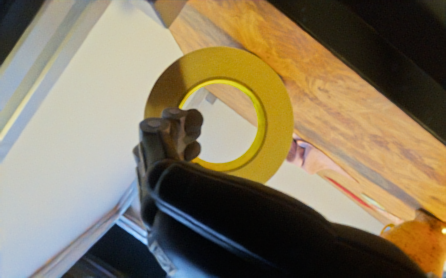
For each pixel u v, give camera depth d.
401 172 0.215
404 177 0.222
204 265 0.082
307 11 0.118
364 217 1.045
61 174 0.343
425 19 0.130
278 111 0.205
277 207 0.072
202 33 0.250
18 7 0.113
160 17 0.134
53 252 0.577
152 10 0.126
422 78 0.123
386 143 0.177
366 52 0.121
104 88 0.296
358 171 0.348
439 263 0.260
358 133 0.200
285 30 0.130
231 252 0.078
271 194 0.075
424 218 0.281
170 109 0.130
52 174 0.319
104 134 0.390
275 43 0.153
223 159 1.005
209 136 0.997
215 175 0.083
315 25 0.119
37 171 0.281
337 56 0.121
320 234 0.067
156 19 0.141
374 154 0.222
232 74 0.197
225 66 0.195
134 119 0.479
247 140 1.003
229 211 0.074
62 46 0.140
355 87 0.134
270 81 0.201
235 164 0.216
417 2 0.130
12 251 0.361
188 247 0.085
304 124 0.312
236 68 0.196
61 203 0.416
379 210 0.610
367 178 0.349
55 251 0.587
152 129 0.109
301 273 0.066
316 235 0.067
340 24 0.119
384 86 0.122
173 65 0.191
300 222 0.069
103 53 0.249
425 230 0.274
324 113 0.214
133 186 0.961
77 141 0.322
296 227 0.068
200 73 0.194
